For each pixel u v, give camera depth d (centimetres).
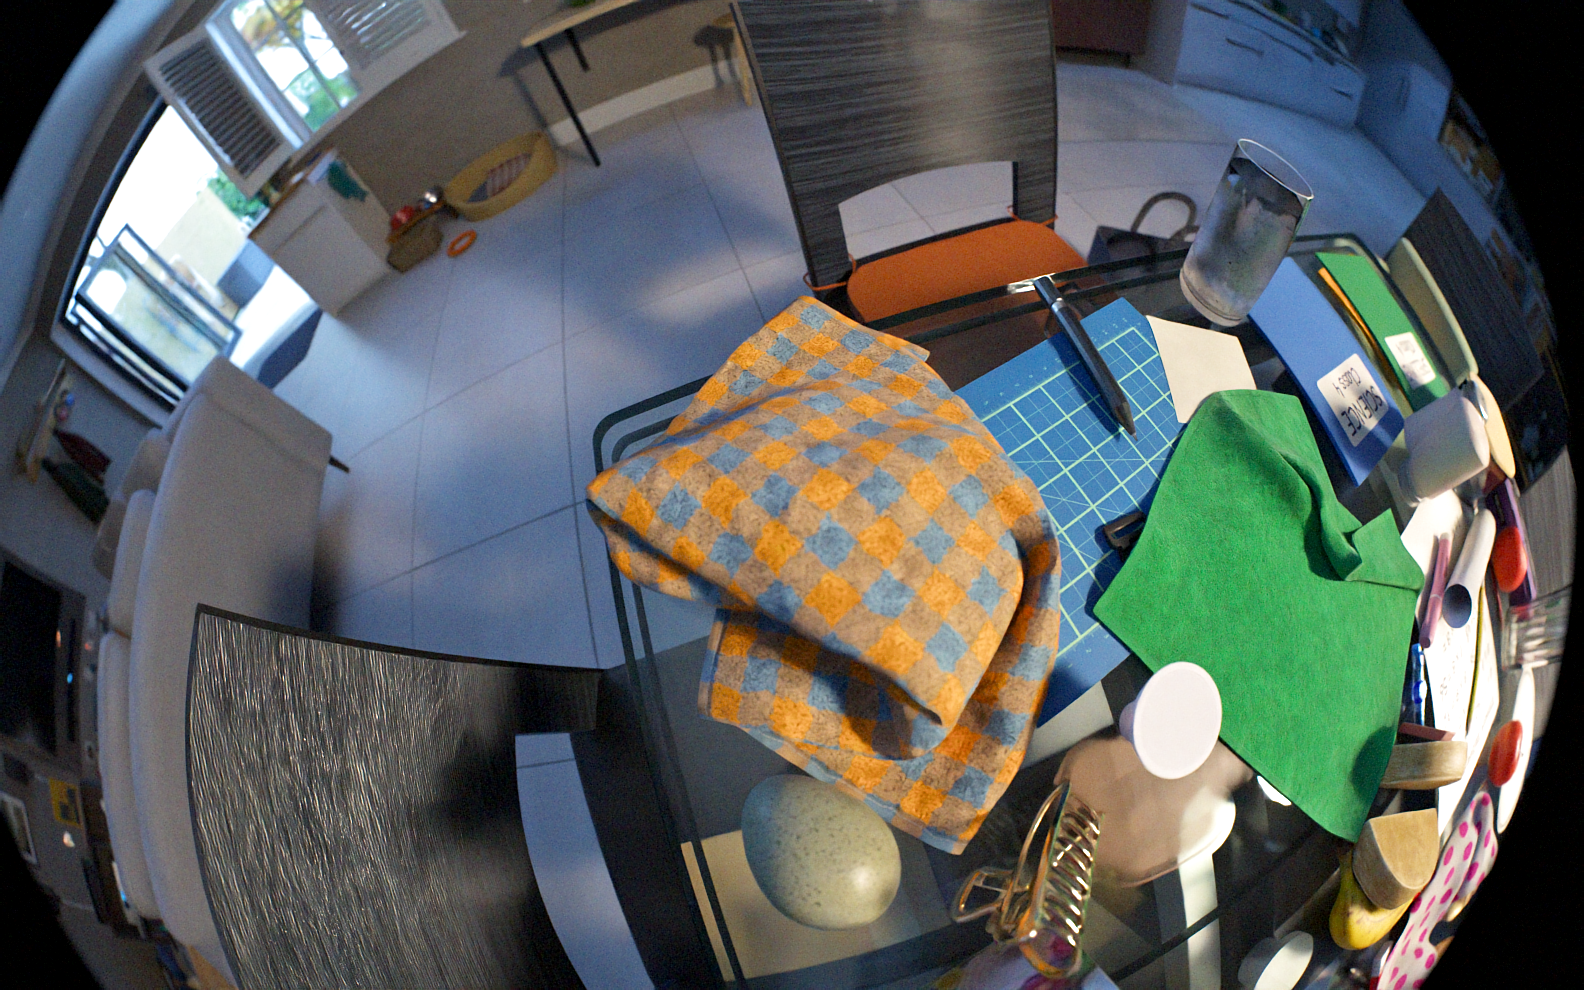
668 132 196.1
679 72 201.5
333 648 27.2
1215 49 129.9
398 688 31.8
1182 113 149.8
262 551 98.4
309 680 24.7
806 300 31.2
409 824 27.9
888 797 20.1
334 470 155.2
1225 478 21.6
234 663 19.3
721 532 21.7
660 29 175.5
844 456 22.2
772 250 143.1
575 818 91.1
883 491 20.7
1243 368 24.1
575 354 142.7
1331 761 13.1
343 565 134.3
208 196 263.4
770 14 38.4
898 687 19.0
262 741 19.6
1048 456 25.0
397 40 126.3
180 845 36.5
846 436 23.7
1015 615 20.9
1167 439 23.6
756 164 166.9
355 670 28.5
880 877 15.2
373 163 179.4
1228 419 21.7
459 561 122.8
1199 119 146.7
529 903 33.4
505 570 118.4
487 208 194.6
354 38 111.0
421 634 116.7
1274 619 18.0
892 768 20.8
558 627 109.3
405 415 153.9
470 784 35.2
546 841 89.8
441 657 36.3
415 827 28.3
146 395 199.3
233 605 83.0
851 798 18.2
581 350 142.7
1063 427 25.4
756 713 21.4
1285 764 14.6
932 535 20.4
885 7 40.8
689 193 166.7
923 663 17.9
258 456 103.2
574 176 196.9
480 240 193.3
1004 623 19.8
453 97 169.8
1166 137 141.1
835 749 20.9
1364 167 117.3
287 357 219.2
